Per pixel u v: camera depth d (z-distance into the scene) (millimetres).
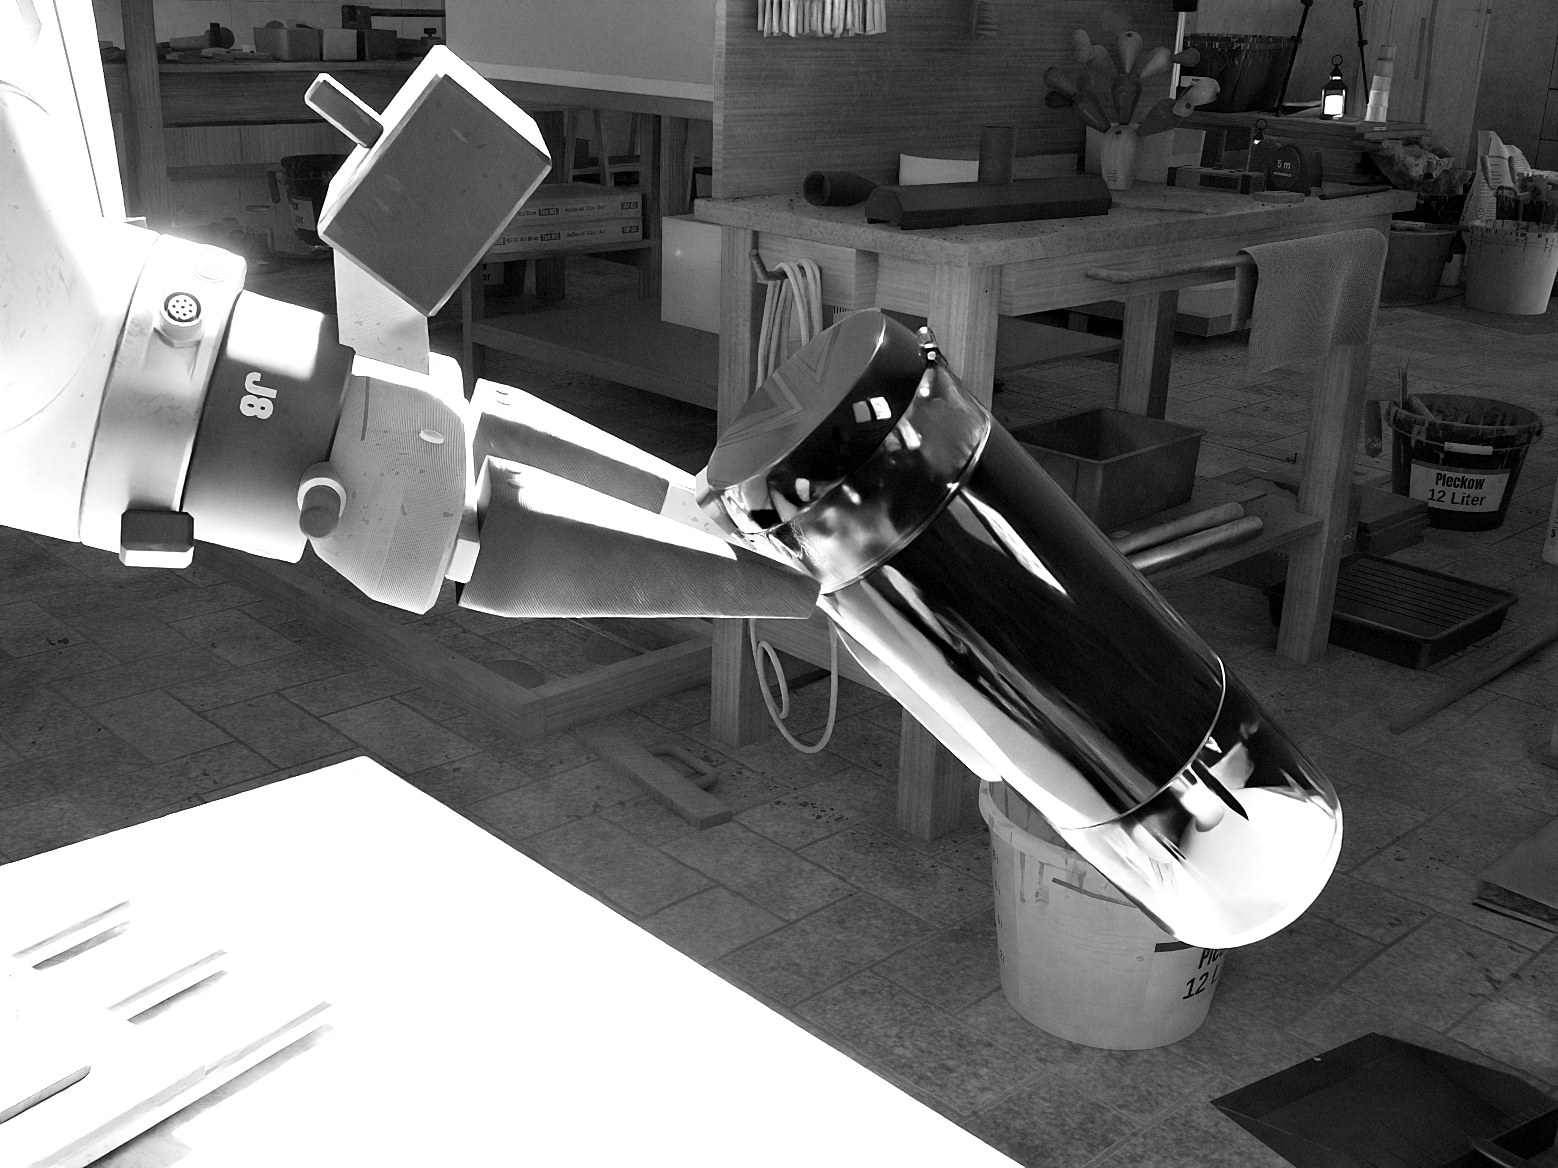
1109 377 4822
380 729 2423
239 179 6656
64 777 2247
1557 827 2231
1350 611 2976
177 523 385
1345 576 3083
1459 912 2037
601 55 3526
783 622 2286
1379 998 1855
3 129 334
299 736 2392
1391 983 1884
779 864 2093
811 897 2020
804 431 420
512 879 813
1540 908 2036
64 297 344
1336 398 2644
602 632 2721
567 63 3608
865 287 2022
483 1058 677
